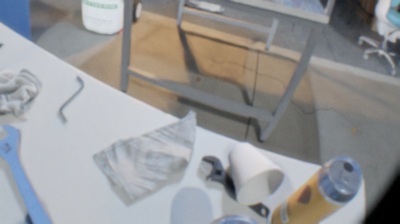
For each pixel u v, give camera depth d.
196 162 0.327
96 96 0.489
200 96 1.154
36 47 0.662
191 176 0.302
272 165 0.227
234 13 2.692
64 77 0.545
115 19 2.110
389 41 1.745
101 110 0.451
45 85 0.513
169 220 0.233
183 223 0.226
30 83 0.483
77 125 0.410
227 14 2.663
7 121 0.399
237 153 0.291
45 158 0.333
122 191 0.283
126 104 0.468
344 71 1.442
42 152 0.344
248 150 0.283
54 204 0.254
